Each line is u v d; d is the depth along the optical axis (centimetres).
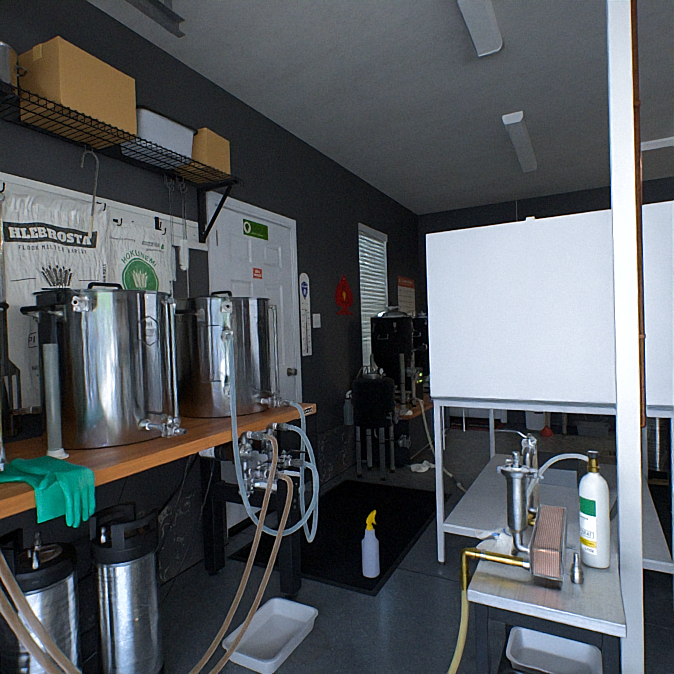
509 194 544.5
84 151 193.8
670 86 302.8
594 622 103.8
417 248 626.6
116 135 184.9
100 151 212.9
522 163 421.1
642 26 239.7
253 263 311.4
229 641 178.4
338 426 414.5
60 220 191.9
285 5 216.1
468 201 569.4
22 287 177.4
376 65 268.2
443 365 234.5
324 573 235.0
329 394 401.0
